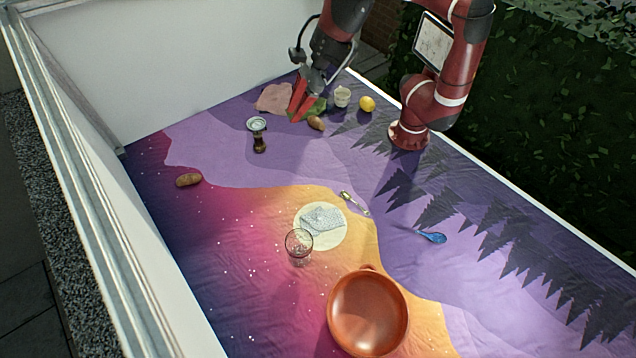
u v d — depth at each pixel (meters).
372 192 1.286
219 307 0.997
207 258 1.094
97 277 0.413
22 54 0.716
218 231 1.158
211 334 0.895
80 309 0.720
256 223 1.183
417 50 1.200
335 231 1.173
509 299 1.040
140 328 0.385
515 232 1.194
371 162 1.384
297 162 1.371
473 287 1.061
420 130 1.377
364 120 1.548
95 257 0.429
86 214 0.469
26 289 1.676
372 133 1.494
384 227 1.189
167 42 1.222
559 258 1.135
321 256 1.111
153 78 1.280
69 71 1.071
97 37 1.059
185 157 1.368
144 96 1.306
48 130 0.570
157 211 1.201
